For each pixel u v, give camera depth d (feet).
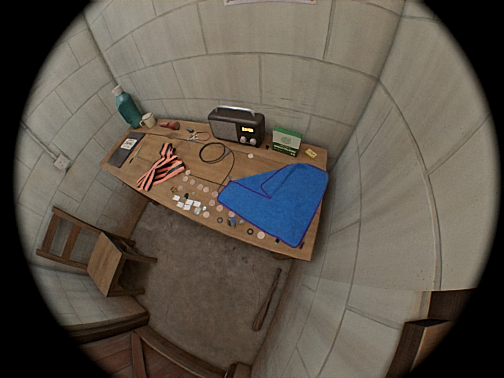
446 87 0.297
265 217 1.726
